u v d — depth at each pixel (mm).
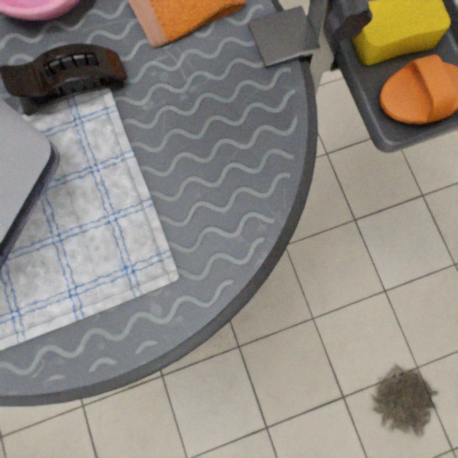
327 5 377
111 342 363
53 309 364
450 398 943
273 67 423
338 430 925
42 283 369
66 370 358
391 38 452
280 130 408
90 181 390
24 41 425
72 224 381
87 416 923
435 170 1059
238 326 969
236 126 408
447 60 493
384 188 1047
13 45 423
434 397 943
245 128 408
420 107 457
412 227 1026
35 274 371
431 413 936
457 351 965
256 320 973
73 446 909
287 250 1009
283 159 402
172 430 919
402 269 1004
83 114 404
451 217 1033
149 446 912
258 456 911
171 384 940
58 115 403
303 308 980
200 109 412
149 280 371
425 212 1035
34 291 367
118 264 374
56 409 925
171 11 424
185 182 395
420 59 446
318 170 1054
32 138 332
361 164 1059
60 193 387
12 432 913
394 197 1042
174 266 374
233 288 375
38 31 427
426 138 455
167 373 945
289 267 1000
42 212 383
